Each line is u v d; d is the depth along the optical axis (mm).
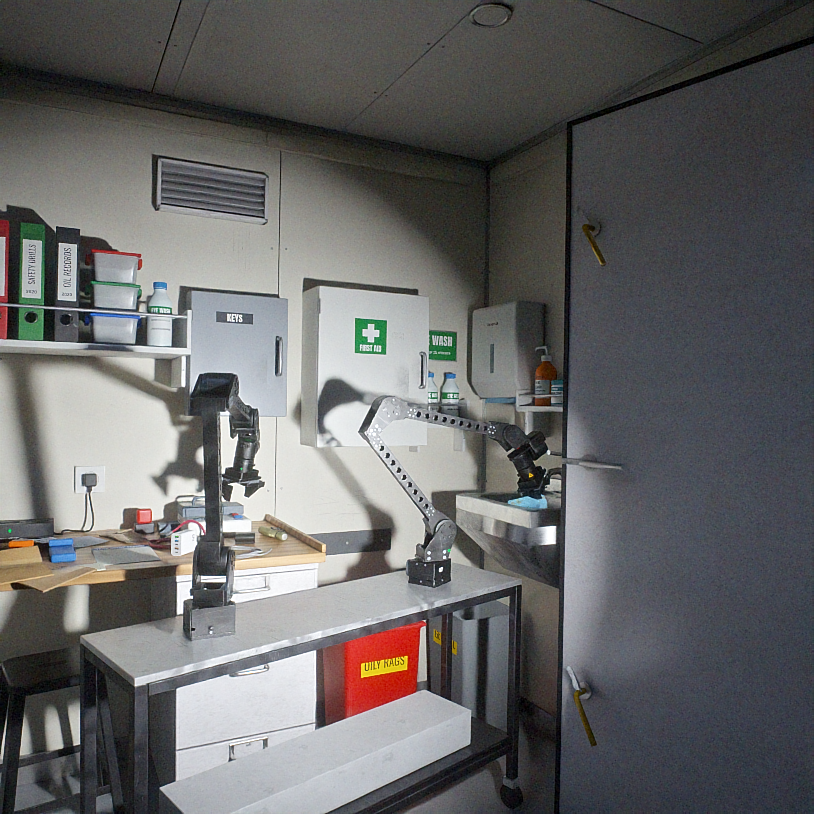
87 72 2092
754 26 1755
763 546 1554
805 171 1492
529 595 2580
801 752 1486
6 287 1815
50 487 2131
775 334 1538
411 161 2657
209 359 2246
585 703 1907
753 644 1567
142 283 2247
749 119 1583
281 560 1870
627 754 1807
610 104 2220
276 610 1686
